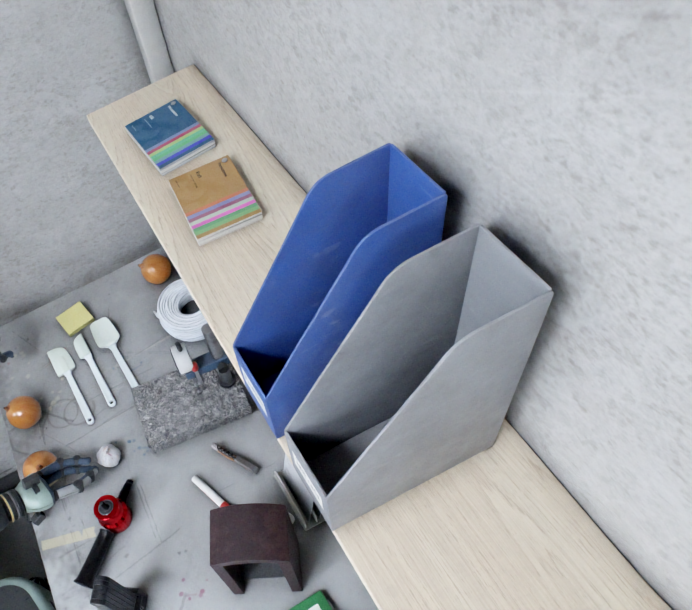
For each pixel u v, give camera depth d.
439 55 0.485
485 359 0.480
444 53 0.478
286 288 0.649
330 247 0.629
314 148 0.818
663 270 0.383
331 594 1.094
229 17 0.876
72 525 1.270
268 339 0.706
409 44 0.515
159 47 1.292
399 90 0.564
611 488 0.551
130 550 1.215
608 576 0.577
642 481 0.504
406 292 0.515
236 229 0.914
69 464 1.271
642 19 0.326
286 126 0.875
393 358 0.596
